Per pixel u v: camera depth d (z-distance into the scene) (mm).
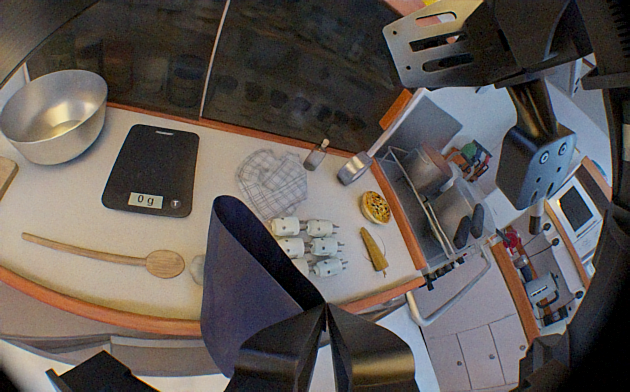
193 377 178
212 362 616
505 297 583
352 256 405
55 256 155
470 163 738
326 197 508
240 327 131
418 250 455
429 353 823
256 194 415
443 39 105
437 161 762
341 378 51
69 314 419
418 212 663
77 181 250
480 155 1021
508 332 455
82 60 338
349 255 405
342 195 538
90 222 224
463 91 780
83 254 181
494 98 844
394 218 558
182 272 255
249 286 128
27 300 298
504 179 80
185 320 183
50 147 185
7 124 145
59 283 136
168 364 520
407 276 413
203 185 385
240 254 129
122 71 407
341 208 501
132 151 337
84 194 245
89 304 131
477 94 805
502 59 67
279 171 479
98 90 320
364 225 489
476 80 90
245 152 503
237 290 136
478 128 1022
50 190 206
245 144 523
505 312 538
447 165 714
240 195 408
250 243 171
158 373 171
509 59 62
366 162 511
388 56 115
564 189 526
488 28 69
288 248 331
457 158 1025
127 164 314
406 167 725
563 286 410
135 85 493
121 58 382
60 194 216
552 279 390
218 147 475
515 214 734
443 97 793
